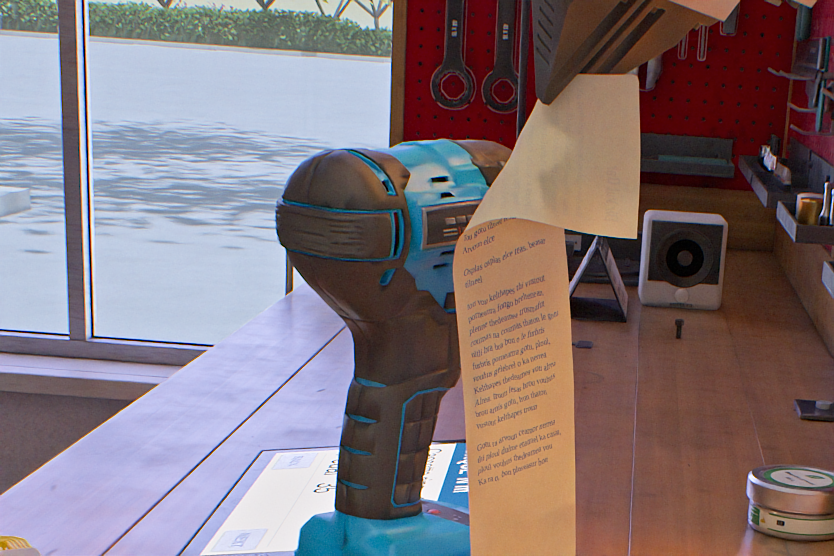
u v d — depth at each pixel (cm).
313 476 103.9
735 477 117.3
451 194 66.6
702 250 187.0
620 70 63.4
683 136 242.7
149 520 98.1
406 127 244.1
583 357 156.9
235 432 119.9
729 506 109.9
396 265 64.3
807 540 103.0
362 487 68.9
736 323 182.2
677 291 188.3
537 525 71.1
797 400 141.9
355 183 62.6
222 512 97.0
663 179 245.1
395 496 69.2
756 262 234.8
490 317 65.8
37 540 93.0
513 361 67.4
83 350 283.2
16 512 97.8
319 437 120.2
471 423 66.6
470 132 244.0
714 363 158.6
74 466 108.2
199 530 93.6
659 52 63.5
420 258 65.3
